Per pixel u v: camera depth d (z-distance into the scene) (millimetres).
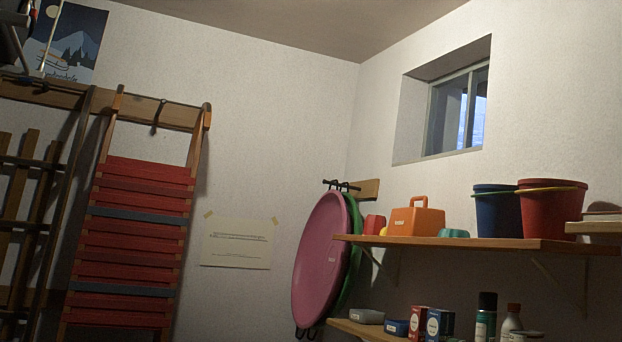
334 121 3019
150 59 2609
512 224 1530
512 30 2009
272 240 2718
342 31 2723
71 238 2290
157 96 2592
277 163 2816
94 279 2047
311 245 2762
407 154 2597
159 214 2235
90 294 2025
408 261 2219
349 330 2000
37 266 2205
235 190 2683
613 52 1576
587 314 1420
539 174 1707
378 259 2433
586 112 1607
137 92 2550
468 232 1837
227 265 2585
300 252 2756
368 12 2489
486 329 1542
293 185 2833
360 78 3110
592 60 1638
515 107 1886
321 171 2923
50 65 2385
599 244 1357
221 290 2550
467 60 2427
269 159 2800
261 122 2819
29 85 2311
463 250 1932
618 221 1062
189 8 2589
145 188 2236
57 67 2397
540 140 1741
